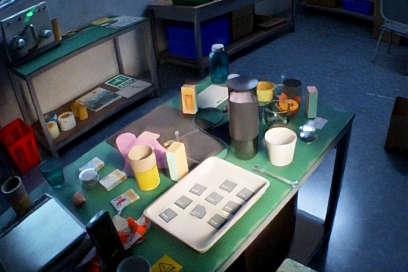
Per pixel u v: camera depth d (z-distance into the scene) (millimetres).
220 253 836
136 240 843
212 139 1208
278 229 1499
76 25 2715
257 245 1380
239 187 1015
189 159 1116
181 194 996
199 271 794
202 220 917
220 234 842
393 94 3131
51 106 2823
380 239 1813
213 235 877
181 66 3722
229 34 3849
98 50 3044
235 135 1050
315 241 1638
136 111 2983
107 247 745
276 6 5293
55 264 691
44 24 2256
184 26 3616
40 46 2311
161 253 836
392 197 2064
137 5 3201
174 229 893
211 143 1190
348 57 3846
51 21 2366
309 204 2054
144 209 956
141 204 972
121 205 961
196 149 1166
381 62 3758
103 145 1209
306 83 3296
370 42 4312
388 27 3475
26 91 2532
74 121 2568
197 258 824
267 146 1072
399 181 2176
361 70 3556
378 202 2038
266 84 1454
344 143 1388
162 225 864
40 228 753
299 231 1692
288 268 807
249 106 985
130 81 3158
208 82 1569
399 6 3153
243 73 3502
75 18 2672
